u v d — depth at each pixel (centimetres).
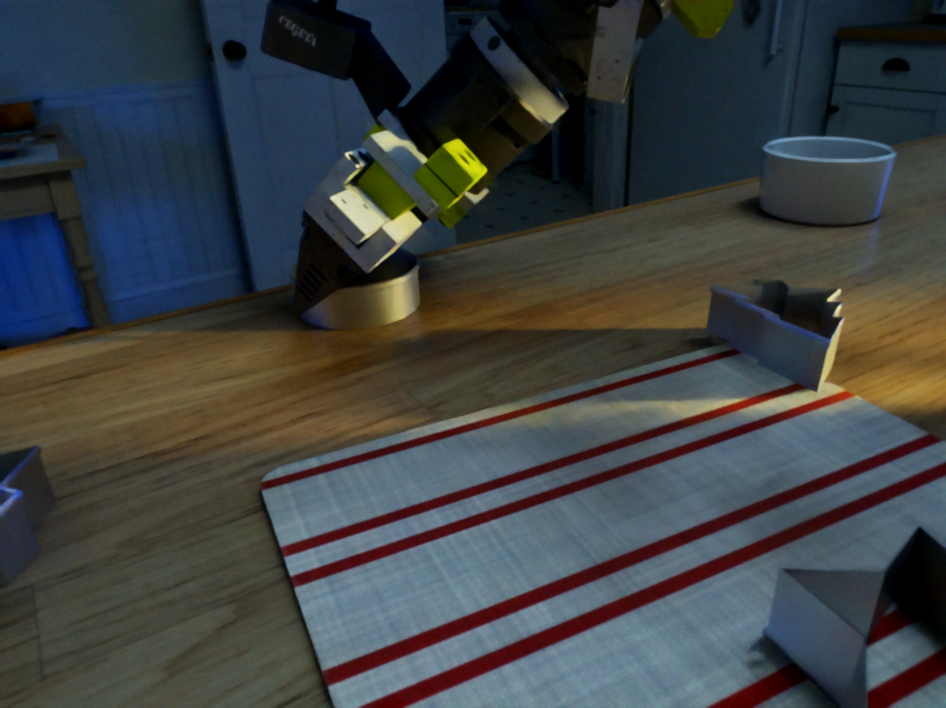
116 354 36.5
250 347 36.7
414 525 23.4
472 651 18.8
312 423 29.9
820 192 50.1
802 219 51.5
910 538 18.5
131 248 253.7
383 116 34.8
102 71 230.6
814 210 50.8
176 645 19.7
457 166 30.4
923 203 55.6
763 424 28.0
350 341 36.9
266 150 251.2
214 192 262.0
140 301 260.6
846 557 21.3
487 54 32.6
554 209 395.5
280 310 40.9
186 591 21.5
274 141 251.3
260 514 24.7
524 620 19.7
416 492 24.9
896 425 27.5
